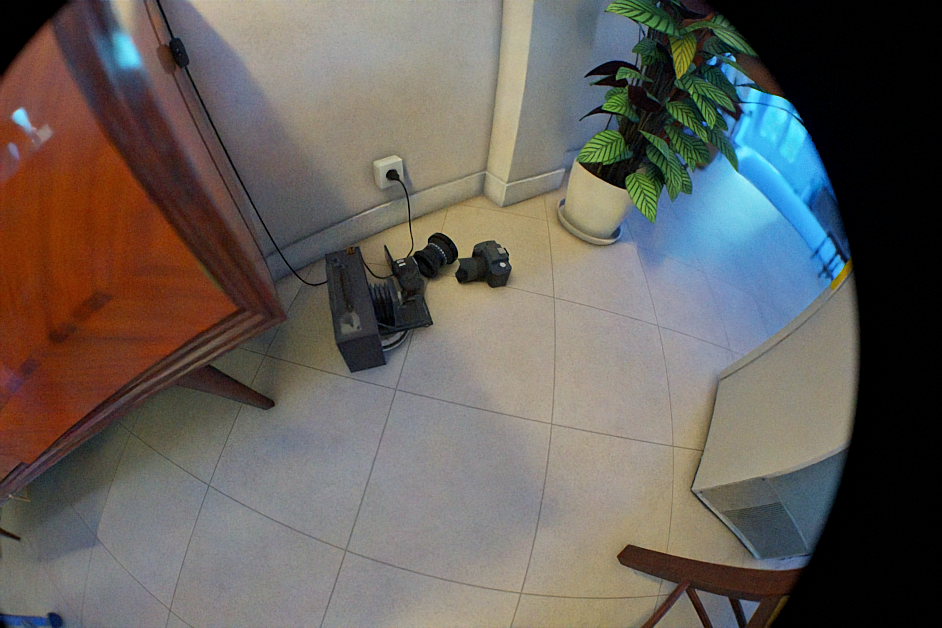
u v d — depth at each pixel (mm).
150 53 147
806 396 197
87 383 318
